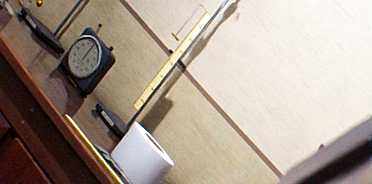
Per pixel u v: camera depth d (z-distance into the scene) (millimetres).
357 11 2448
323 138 2341
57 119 1547
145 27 2451
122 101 2386
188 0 2472
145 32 2446
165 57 2422
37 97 1561
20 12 2214
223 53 2421
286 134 2347
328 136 2342
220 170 2321
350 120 2354
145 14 2463
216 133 2352
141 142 1706
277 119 2360
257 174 2315
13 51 1598
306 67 2402
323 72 2397
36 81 1585
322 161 90
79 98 1988
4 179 1519
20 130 1562
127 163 1694
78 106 1864
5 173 1523
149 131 2358
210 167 2324
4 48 1593
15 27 1890
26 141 1555
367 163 79
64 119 1553
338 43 2421
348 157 82
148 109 2377
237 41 2430
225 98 2381
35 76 1620
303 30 2435
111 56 2115
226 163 2326
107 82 2404
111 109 2379
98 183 1528
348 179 82
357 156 81
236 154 2333
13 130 1570
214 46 2427
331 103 2370
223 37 2435
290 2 2461
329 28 2435
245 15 2453
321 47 2418
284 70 2401
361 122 93
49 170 1537
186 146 2343
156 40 2438
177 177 2317
